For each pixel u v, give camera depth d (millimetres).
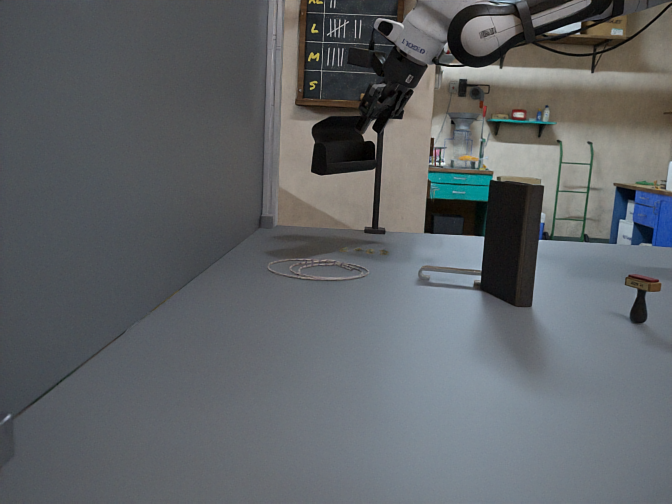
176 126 964
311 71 2279
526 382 695
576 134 6487
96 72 674
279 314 914
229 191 1362
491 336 859
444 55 2347
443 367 729
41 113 566
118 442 515
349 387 656
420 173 2334
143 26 802
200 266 1155
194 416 570
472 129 6531
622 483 489
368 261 1355
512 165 6573
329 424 568
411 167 2332
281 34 1717
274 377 673
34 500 428
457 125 6261
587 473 503
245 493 451
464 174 5935
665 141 6454
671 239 5103
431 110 2293
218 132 1233
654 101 6392
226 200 1338
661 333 913
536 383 693
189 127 1034
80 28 631
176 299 968
